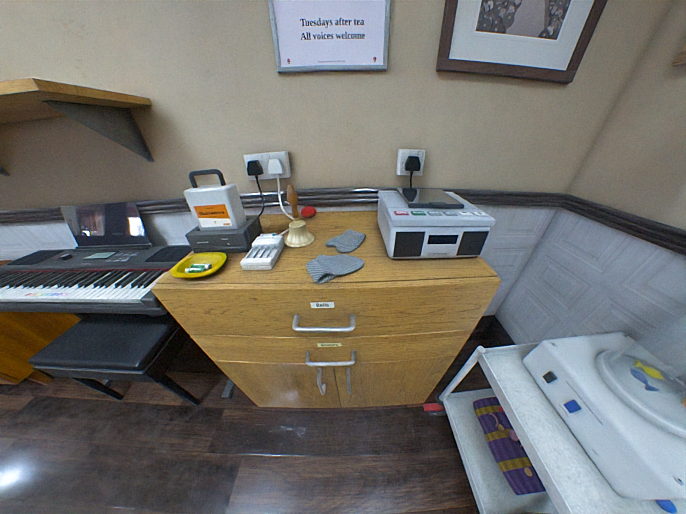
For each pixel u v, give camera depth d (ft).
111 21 1.334
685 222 1.378
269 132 1.931
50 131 1.746
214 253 1.485
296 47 1.518
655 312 1.561
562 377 1.367
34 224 2.365
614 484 1.003
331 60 1.584
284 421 2.779
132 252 2.312
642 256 1.651
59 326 3.135
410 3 1.384
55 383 3.001
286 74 1.648
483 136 1.991
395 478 2.227
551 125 1.910
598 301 2.028
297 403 2.579
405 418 2.814
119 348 2.136
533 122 1.898
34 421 2.516
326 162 2.140
